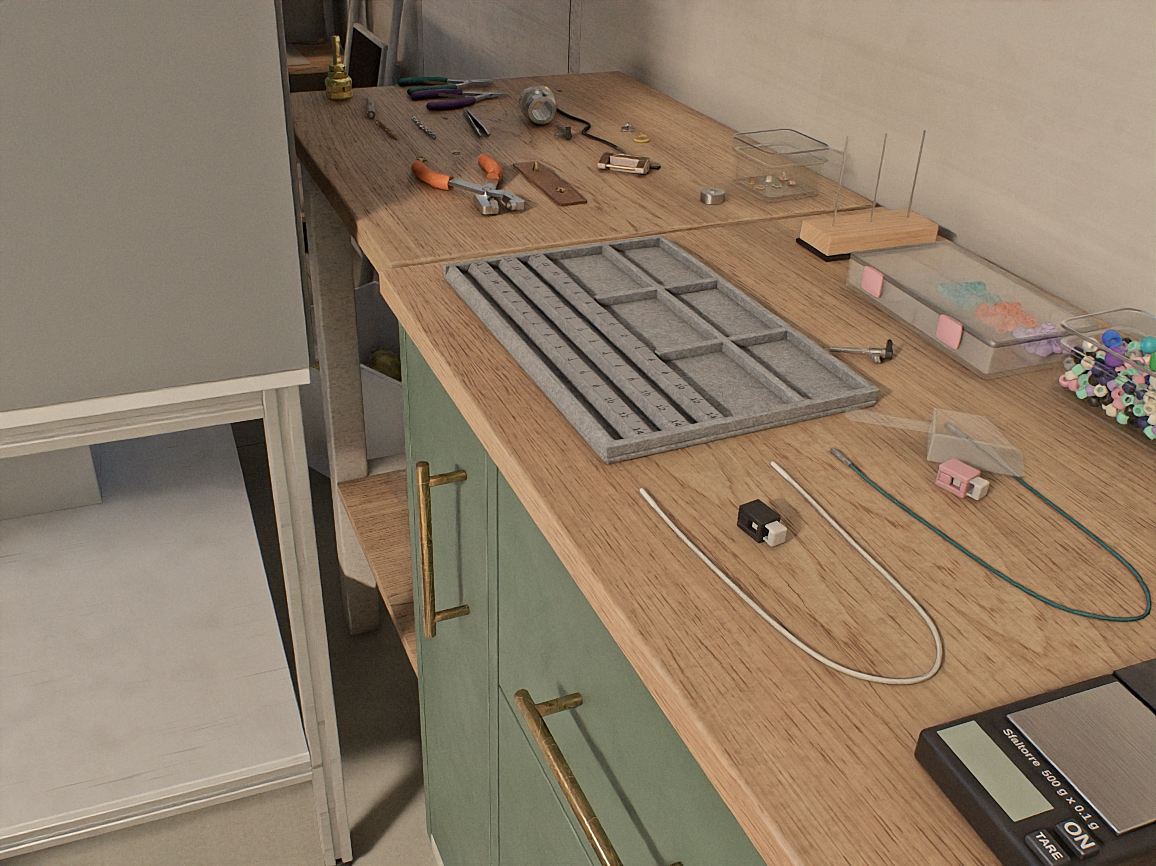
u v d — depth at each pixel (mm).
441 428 832
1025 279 941
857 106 1107
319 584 1128
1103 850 390
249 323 942
